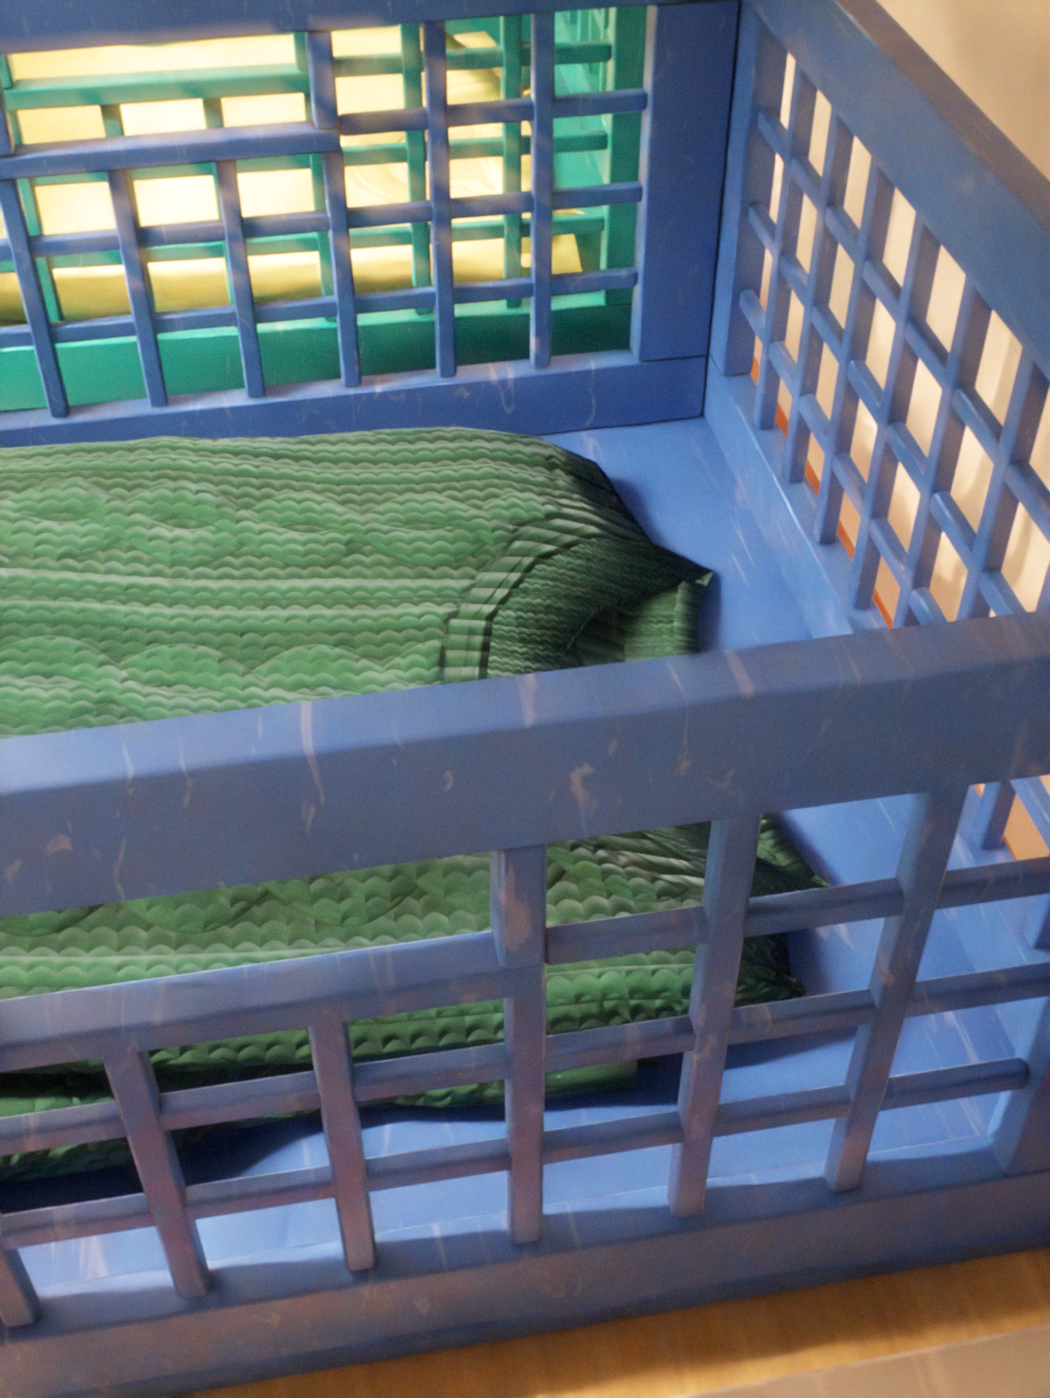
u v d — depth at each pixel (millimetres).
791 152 501
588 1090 398
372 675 474
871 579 491
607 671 242
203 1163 393
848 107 442
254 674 470
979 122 382
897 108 409
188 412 588
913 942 293
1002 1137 354
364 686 471
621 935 279
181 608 484
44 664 455
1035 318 351
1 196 525
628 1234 348
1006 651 244
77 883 241
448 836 248
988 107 487
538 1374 366
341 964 278
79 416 585
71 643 464
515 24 560
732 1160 392
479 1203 384
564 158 799
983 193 368
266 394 594
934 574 572
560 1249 346
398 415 604
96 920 389
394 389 597
